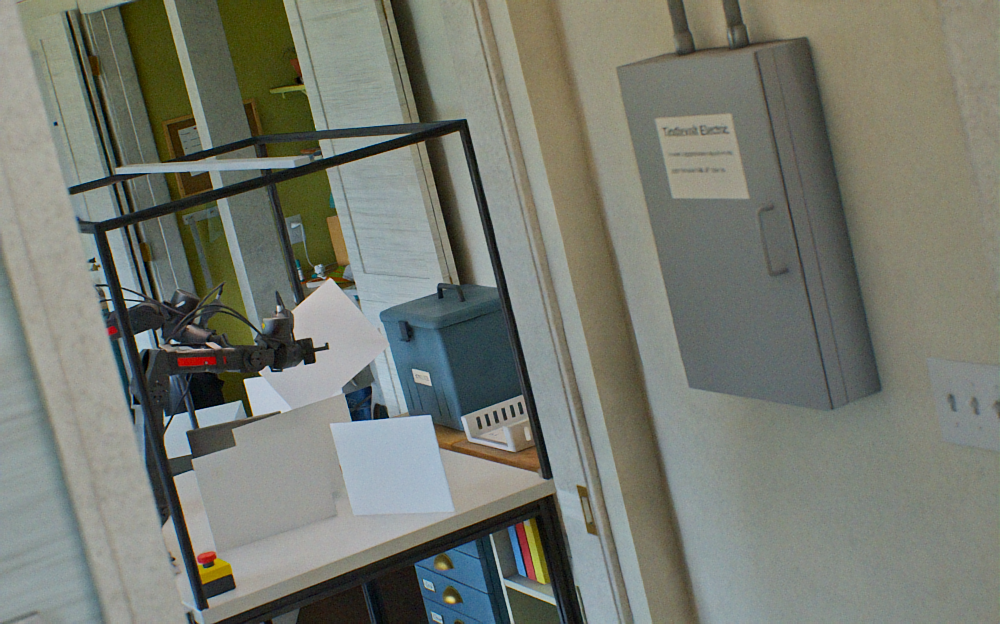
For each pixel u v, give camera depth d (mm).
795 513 3060
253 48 8507
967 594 2727
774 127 2665
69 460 1719
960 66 2273
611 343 3356
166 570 1767
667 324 3240
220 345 4733
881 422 2790
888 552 2867
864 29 2570
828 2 2620
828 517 2981
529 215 3354
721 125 2757
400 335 5231
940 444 2683
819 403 2742
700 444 3258
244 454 4377
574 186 3310
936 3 2284
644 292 3277
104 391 1734
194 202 3932
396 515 4330
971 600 2723
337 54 5733
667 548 3424
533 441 4737
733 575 3287
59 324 1714
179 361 4341
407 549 4185
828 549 3007
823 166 2703
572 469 3474
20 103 1690
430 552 4210
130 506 1750
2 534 1717
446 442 4985
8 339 1710
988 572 2671
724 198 2804
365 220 5907
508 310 4256
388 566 4169
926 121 2514
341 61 5723
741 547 3237
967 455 2638
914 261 2618
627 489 3384
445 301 5203
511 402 4989
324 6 5716
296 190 8625
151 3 8302
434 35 5360
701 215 2871
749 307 2829
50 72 8590
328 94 5877
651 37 3031
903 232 2621
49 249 1707
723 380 2950
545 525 4333
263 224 7316
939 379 2636
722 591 3336
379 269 5921
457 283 5545
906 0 2480
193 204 3929
